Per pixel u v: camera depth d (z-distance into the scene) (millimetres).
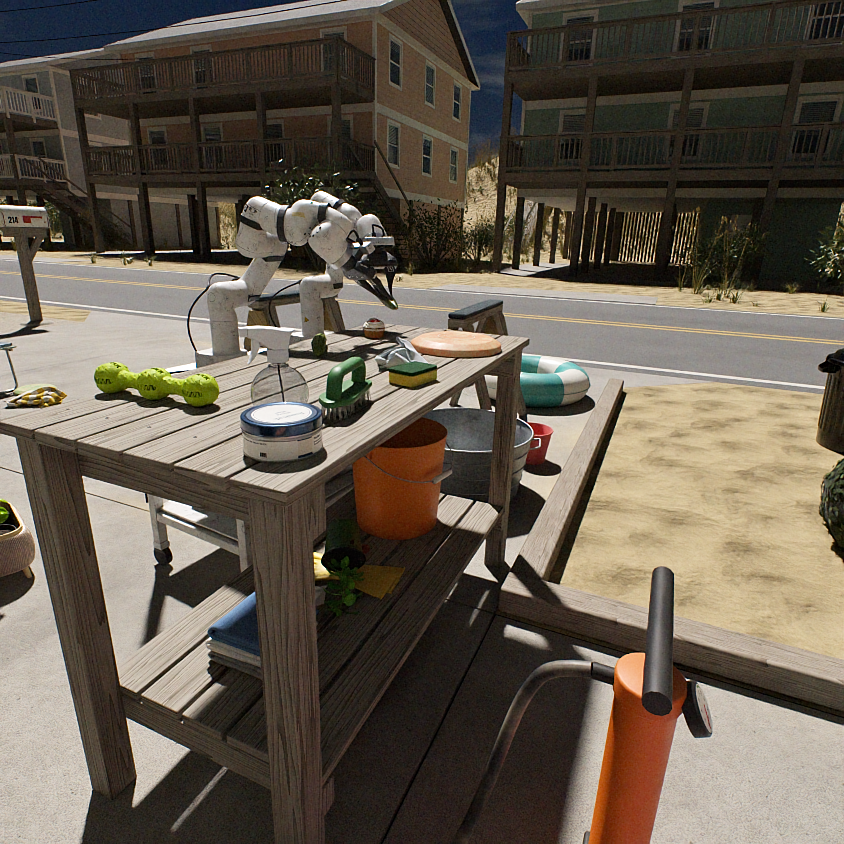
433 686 1414
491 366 1383
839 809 1135
